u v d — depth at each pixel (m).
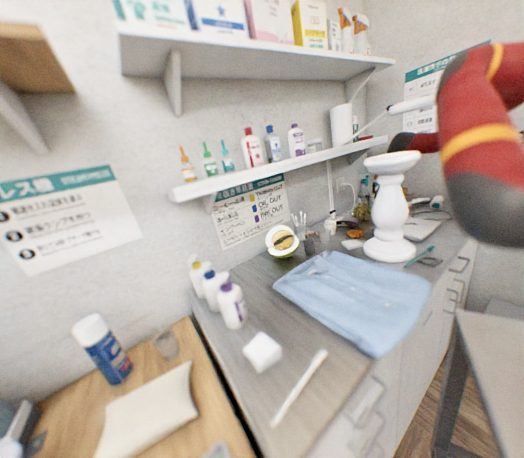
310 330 0.492
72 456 0.432
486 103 0.367
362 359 0.404
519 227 0.279
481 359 0.401
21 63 0.359
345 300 0.528
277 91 0.843
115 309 0.646
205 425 0.436
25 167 0.481
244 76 0.727
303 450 0.300
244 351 0.440
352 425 0.452
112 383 0.559
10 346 0.522
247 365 0.441
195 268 0.674
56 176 0.512
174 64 0.500
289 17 0.677
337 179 1.174
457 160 0.361
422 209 1.026
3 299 0.500
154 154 0.629
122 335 0.671
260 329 0.525
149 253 0.673
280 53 0.614
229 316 0.523
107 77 0.535
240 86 0.747
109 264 0.614
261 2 0.605
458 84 0.419
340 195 1.234
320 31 0.736
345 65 0.838
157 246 0.683
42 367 0.567
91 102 0.526
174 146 0.657
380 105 1.155
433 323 0.752
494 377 0.370
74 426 0.487
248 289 0.696
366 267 0.636
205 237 0.777
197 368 0.564
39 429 0.497
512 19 0.725
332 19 0.942
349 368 0.393
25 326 0.532
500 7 0.736
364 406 0.475
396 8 0.958
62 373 0.596
